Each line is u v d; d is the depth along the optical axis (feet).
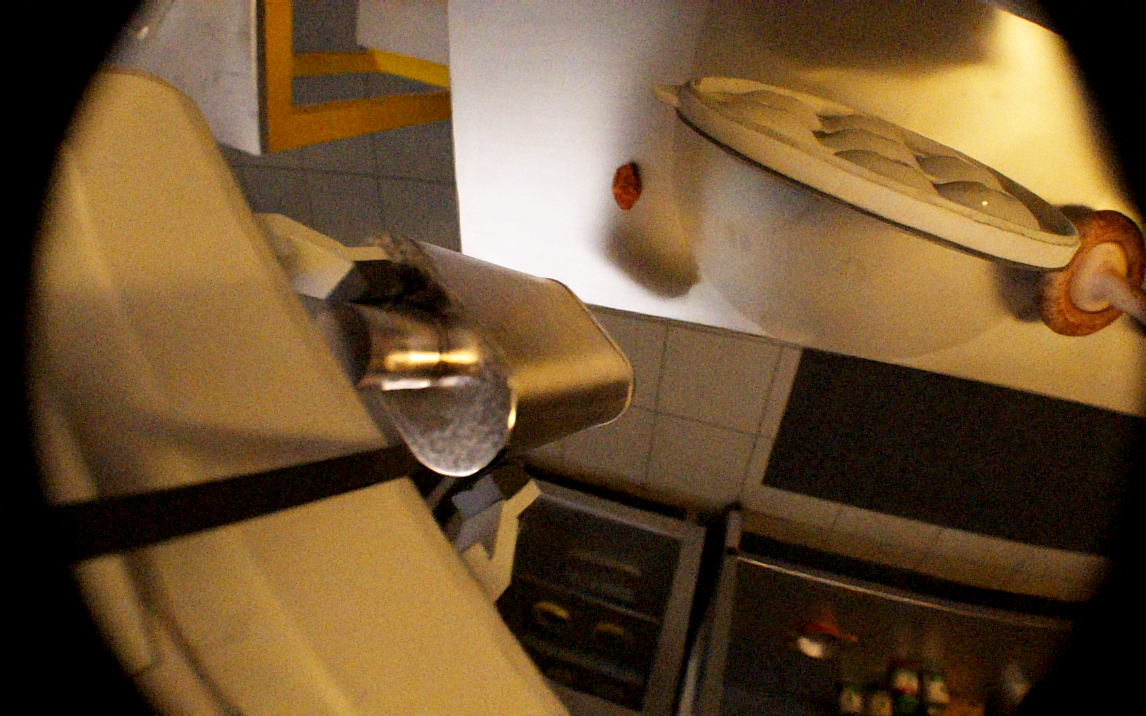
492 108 0.999
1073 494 3.812
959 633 4.085
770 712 5.197
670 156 0.934
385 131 4.383
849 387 4.095
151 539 0.180
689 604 4.139
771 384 4.343
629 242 1.043
